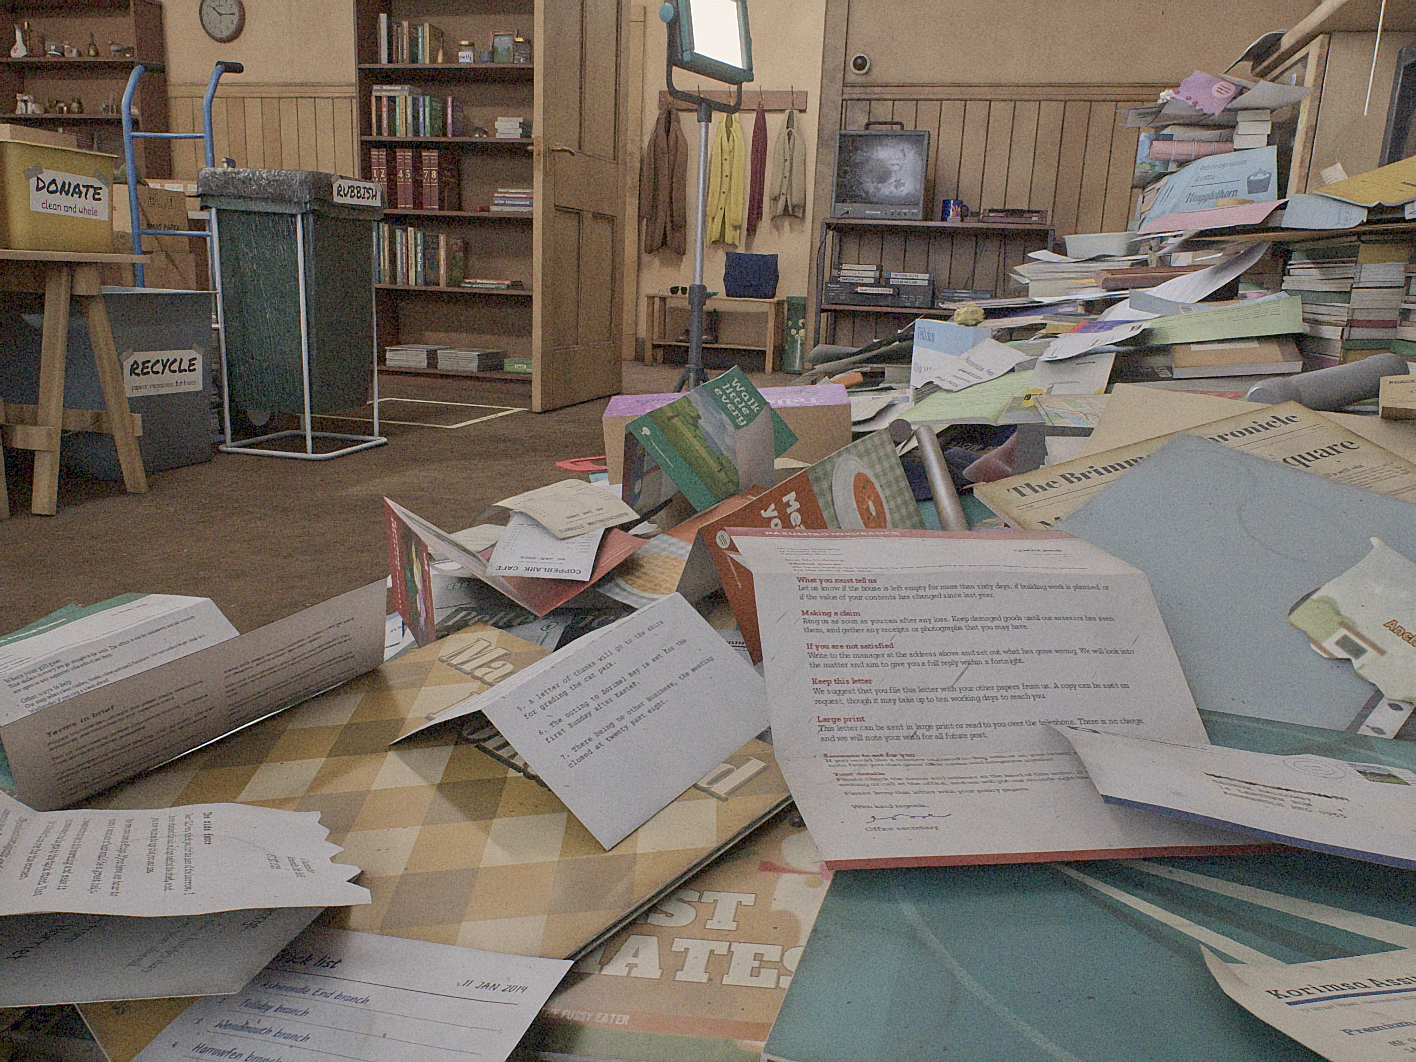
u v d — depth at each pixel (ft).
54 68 17.734
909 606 1.755
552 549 2.766
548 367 13.886
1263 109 7.501
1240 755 1.593
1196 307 4.521
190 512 7.775
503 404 14.678
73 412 8.249
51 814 1.535
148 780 1.983
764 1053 1.006
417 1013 1.334
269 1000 1.397
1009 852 1.307
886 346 9.233
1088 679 1.704
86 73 17.605
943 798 1.457
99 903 1.179
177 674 1.889
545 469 10.049
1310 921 1.235
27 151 6.993
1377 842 1.318
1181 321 4.299
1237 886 1.299
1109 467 2.681
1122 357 4.218
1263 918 1.238
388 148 16.374
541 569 2.680
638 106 21.672
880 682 1.665
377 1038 1.297
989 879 1.294
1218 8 13.512
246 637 1.950
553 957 1.435
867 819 1.384
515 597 2.686
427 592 2.532
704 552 2.409
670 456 3.023
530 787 1.822
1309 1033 0.990
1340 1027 1.000
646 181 21.774
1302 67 8.073
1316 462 2.599
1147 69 13.852
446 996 1.359
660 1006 1.376
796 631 1.702
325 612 2.067
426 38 15.586
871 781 1.502
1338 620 1.962
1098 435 3.011
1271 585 2.140
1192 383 3.910
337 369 10.226
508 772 1.873
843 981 1.106
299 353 9.868
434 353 16.422
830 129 14.924
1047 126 14.251
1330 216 3.697
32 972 1.374
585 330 14.936
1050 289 8.229
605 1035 1.335
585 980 1.431
